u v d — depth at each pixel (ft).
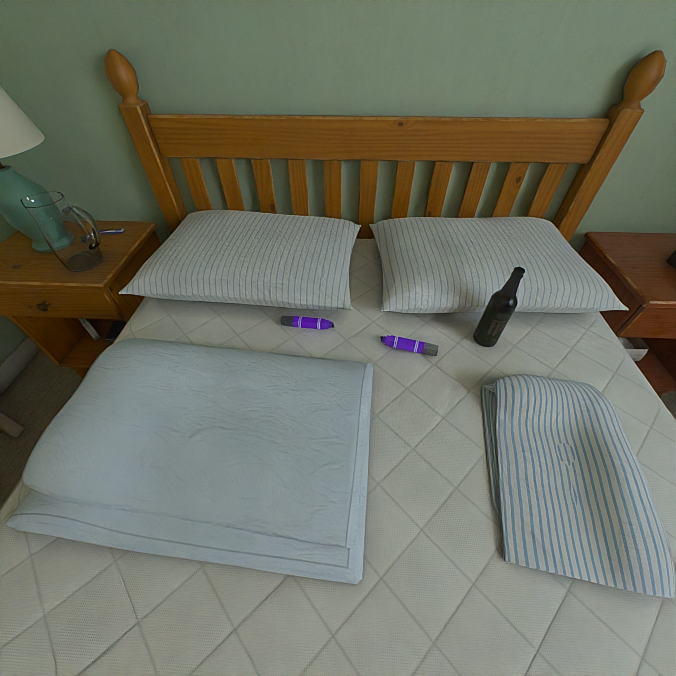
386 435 2.231
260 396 2.214
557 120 3.141
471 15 2.769
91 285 3.312
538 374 2.557
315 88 3.193
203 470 1.920
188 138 3.418
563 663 1.482
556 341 2.792
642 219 3.972
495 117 3.182
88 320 5.012
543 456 2.059
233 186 3.778
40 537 1.831
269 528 1.759
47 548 1.794
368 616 1.592
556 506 1.868
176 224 4.081
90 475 1.839
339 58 3.018
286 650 1.522
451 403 2.387
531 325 2.918
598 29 2.791
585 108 3.197
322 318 2.882
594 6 2.693
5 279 3.366
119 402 2.092
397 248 3.103
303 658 1.502
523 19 2.770
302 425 2.114
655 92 3.080
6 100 2.901
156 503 1.840
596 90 3.091
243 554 1.722
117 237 3.904
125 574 1.710
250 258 2.858
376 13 2.790
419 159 3.450
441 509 1.920
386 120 3.208
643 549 1.657
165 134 3.402
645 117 3.225
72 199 4.165
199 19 2.875
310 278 2.757
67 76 3.225
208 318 2.992
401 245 3.109
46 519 1.748
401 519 1.883
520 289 2.698
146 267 2.898
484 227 3.189
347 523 1.759
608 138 3.169
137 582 1.687
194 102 3.329
